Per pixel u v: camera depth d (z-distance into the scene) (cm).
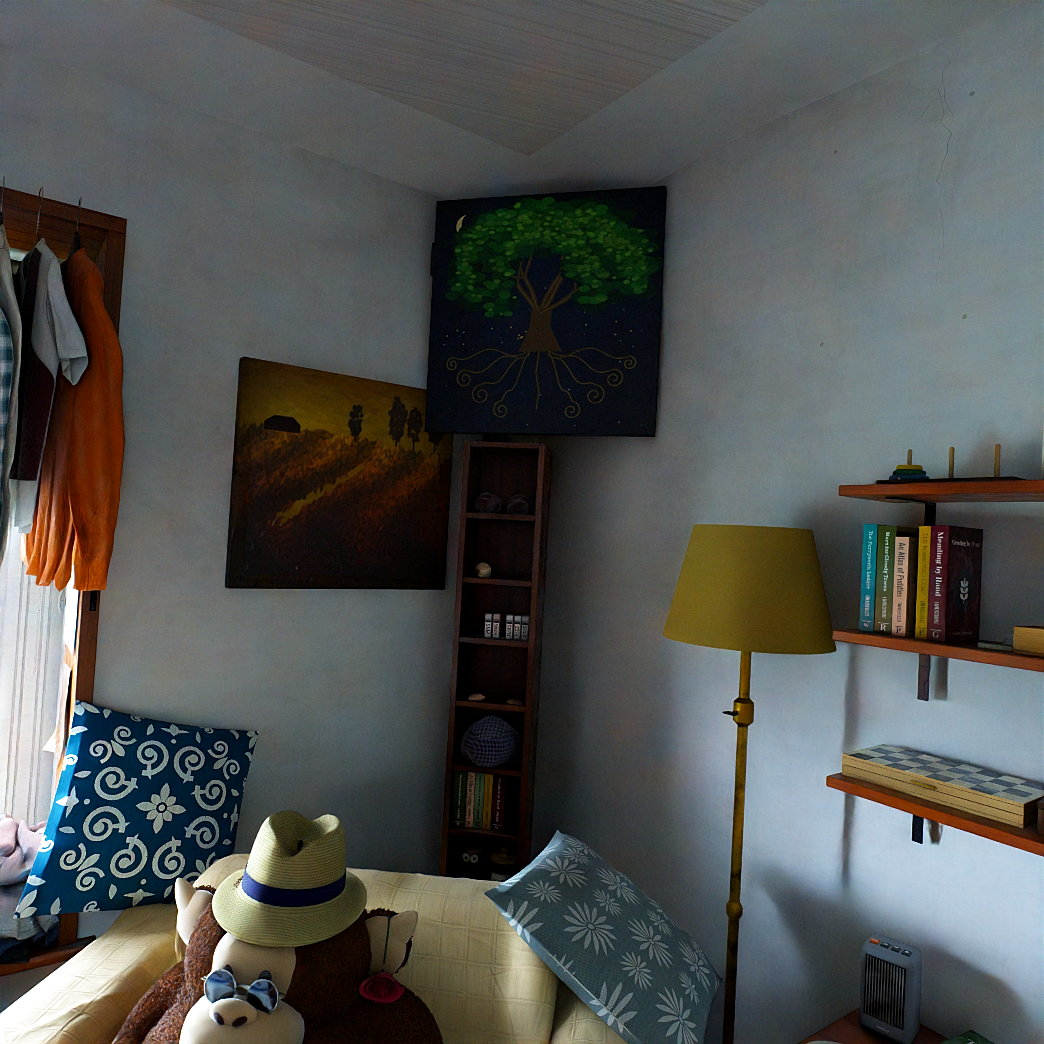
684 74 168.0
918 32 149.0
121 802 166.0
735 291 189.1
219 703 194.0
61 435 162.5
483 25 155.5
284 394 199.5
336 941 118.1
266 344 200.2
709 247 196.9
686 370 200.9
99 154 177.1
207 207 191.3
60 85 172.3
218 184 192.8
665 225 210.5
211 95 184.3
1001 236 139.3
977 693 137.9
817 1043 130.1
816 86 168.5
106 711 175.3
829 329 167.0
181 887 130.2
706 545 151.9
